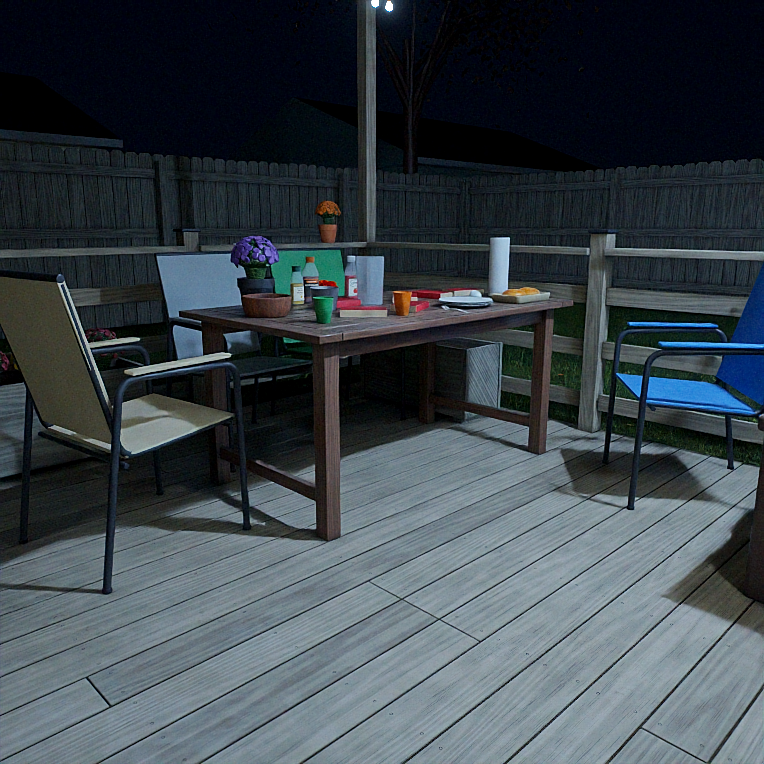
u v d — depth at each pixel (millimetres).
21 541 2338
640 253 3238
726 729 1486
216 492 2798
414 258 10008
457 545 2338
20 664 1703
